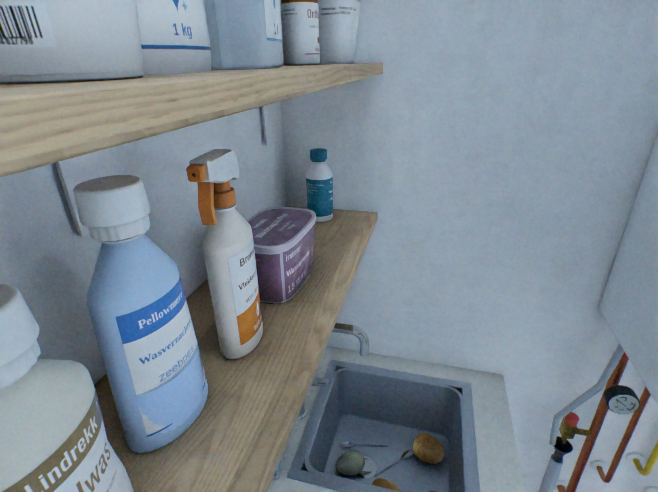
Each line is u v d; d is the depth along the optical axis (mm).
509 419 964
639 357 747
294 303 616
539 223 901
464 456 876
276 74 298
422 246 1003
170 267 361
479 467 854
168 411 378
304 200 1038
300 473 849
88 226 314
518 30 759
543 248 923
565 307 969
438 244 989
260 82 272
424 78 838
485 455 879
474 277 1001
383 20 813
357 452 1023
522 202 892
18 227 367
